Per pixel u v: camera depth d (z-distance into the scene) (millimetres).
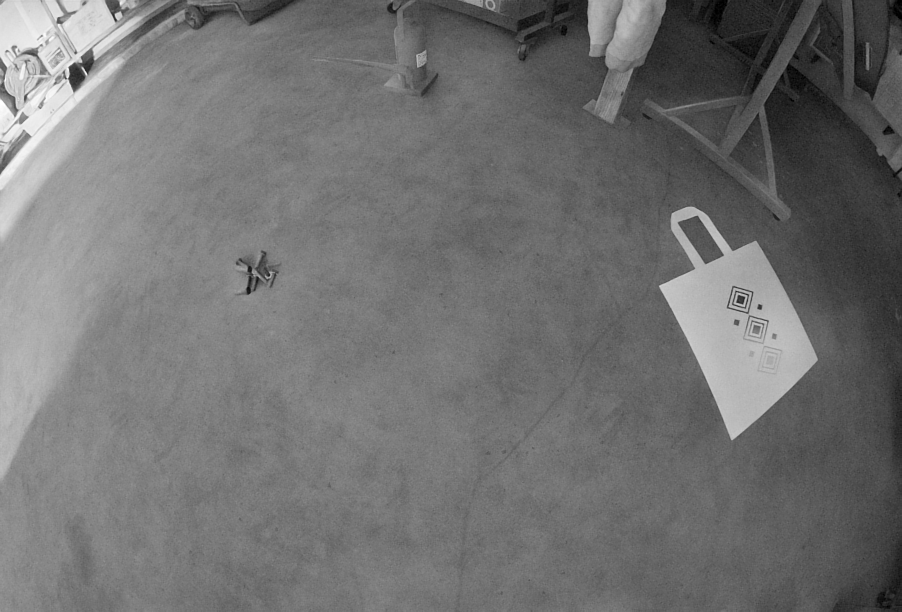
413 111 1048
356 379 740
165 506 616
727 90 1204
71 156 1131
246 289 796
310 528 622
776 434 657
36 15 903
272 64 1218
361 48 1225
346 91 1104
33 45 1049
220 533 604
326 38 1280
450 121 1027
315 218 895
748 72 1323
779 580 502
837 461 601
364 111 1055
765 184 972
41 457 618
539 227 876
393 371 746
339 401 722
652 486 641
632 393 719
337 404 720
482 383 735
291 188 937
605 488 646
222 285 826
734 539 571
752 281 809
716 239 867
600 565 583
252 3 1265
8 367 720
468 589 577
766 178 985
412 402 722
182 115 1128
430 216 890
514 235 867
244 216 906
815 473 601
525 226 877
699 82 1202
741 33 1314
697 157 998
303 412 713
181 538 590
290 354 760
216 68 1257
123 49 1566
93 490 607
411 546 612
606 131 1023
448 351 762
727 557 556
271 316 794
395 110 1052
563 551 601
